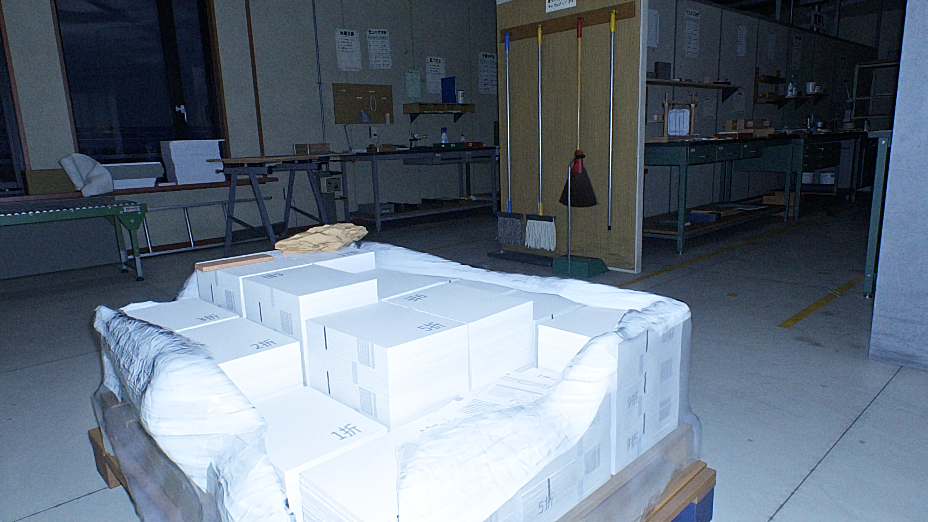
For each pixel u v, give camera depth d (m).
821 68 7.916
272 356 1.145
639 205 3.769
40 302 3.646
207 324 1.329
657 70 4.937
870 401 1.950
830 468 1.576
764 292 3.293
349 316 1.179
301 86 5.956
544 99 4.142
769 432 1.774
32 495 1.582
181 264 4.692
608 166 3.851
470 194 7.622
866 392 2.016
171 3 5.164
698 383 2.136
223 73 5.426
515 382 1.166
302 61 5.930
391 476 0.855
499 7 4.304
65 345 2.811
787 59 7.091
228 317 1.365
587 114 3.904
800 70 7.423
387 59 6.604
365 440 0.974
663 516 1.207
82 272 4.517
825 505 1.423
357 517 0.767
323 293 1.210
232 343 1.183
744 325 2.751
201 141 5.140
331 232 1.653
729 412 1.908
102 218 4.834
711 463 1.620
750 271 3.792
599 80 3.796
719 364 2.303
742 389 2.074
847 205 6.772
